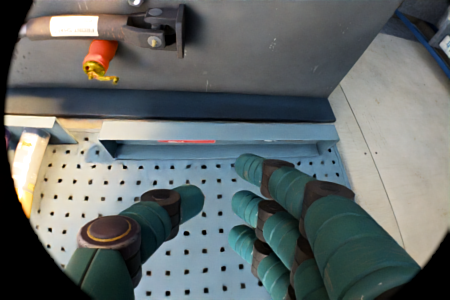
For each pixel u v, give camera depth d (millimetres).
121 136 410
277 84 672
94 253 83
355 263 58
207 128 459
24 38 411
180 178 493
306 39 532
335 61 608
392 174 651
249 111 657
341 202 95
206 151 540
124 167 508
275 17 471
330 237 76
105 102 576
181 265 393
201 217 454
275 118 661
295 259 117
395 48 1174
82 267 73
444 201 626
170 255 423
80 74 544
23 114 503
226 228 451
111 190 445
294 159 582
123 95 601
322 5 453
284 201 132
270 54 563
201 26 472
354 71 933
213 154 539
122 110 573
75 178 440
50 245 368
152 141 510
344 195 106
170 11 395
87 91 584
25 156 359
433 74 1116
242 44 527
